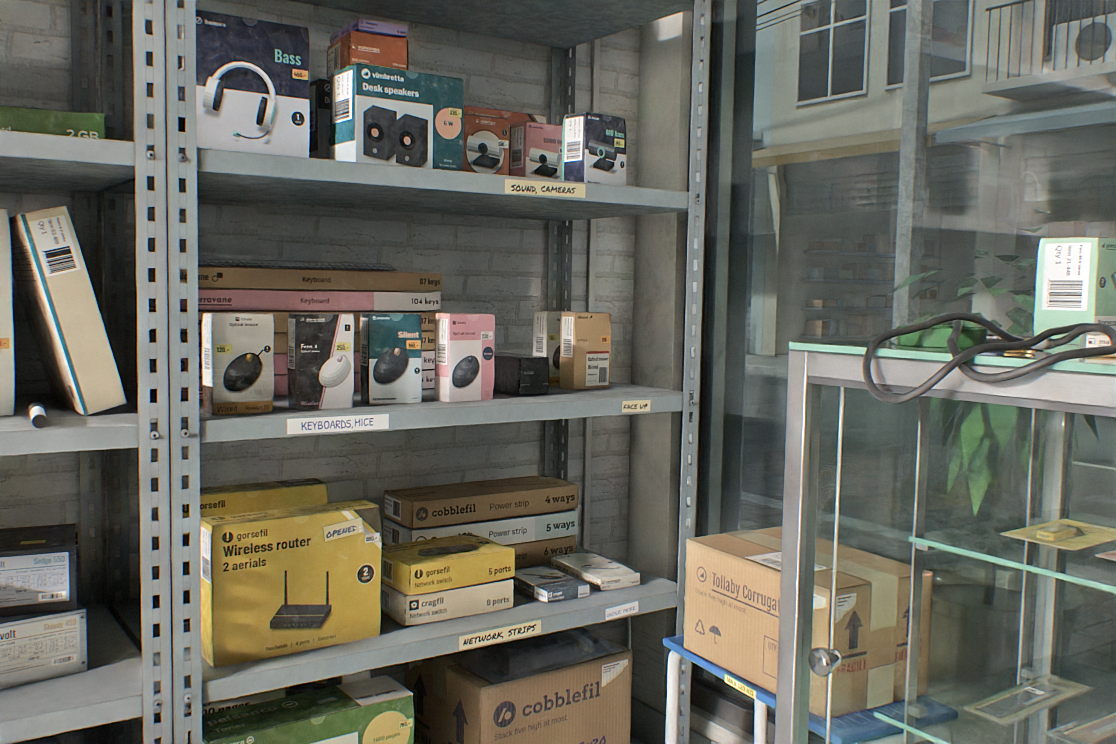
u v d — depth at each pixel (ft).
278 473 6.127
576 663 5.999
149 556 4.319
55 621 4.500
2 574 4.432
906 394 2.907
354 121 5.080
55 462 5.444
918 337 3.294
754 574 4.661
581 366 6.050
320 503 5.620
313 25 6.038
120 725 5.731
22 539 4.660
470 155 5.834
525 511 6.412
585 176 5.677
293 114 5.095
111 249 5.517
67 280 4.375
